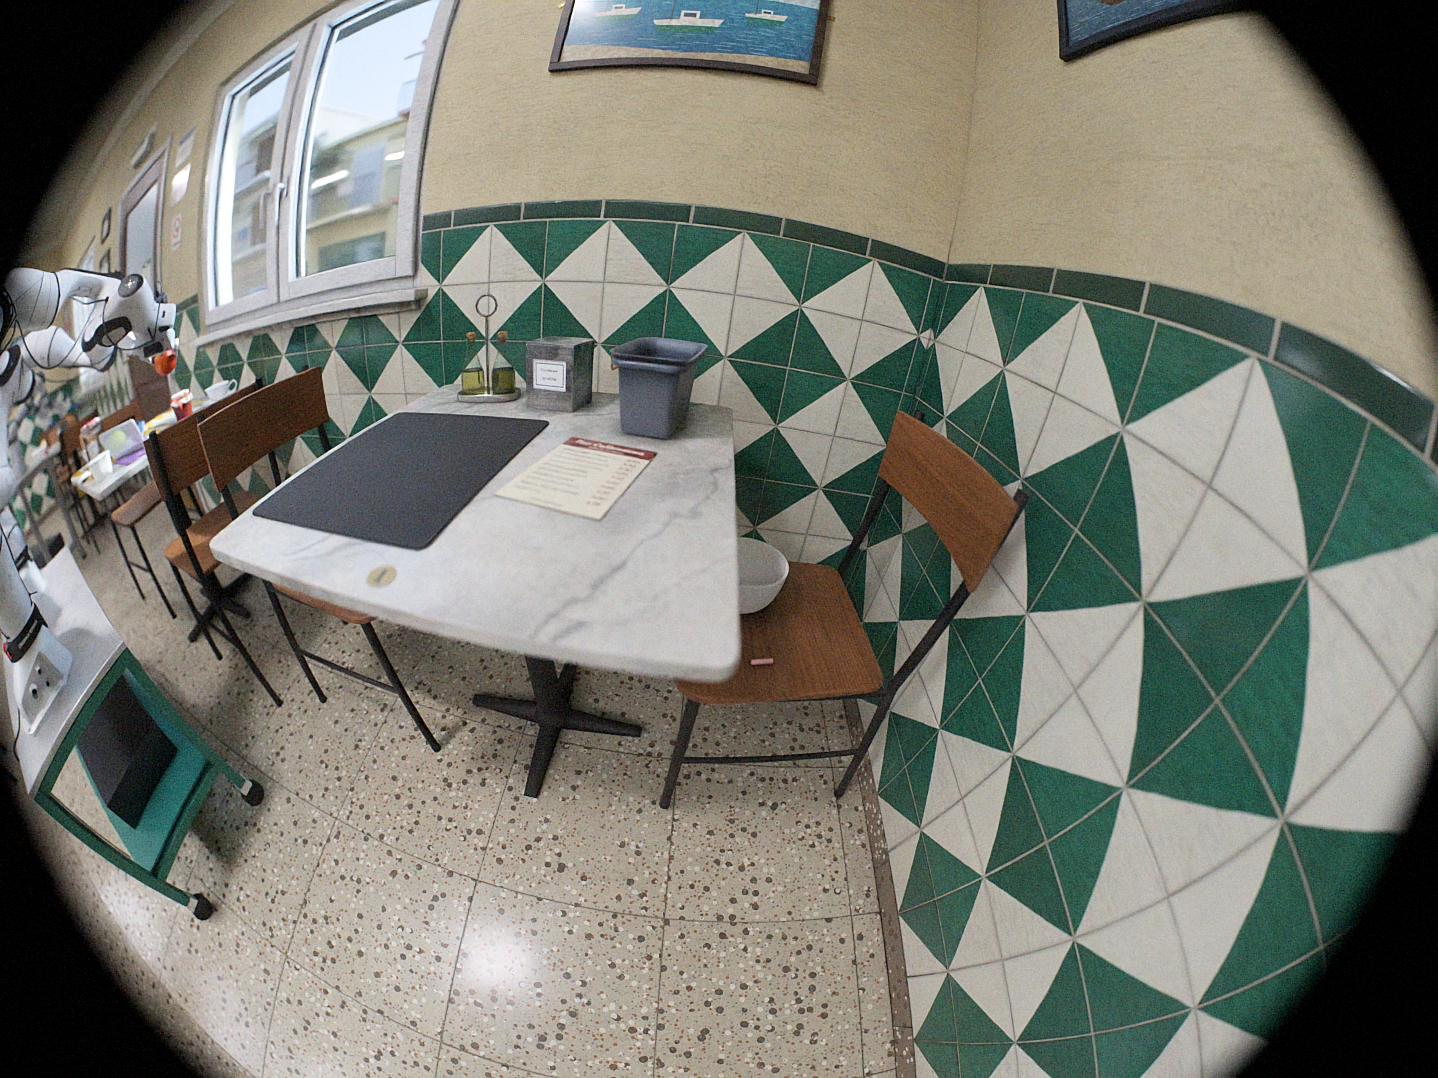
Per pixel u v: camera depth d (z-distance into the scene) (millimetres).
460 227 749
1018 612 542
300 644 933
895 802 758
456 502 452
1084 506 430
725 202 751
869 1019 432
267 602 1007
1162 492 301
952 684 678
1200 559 243
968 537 584
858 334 903
